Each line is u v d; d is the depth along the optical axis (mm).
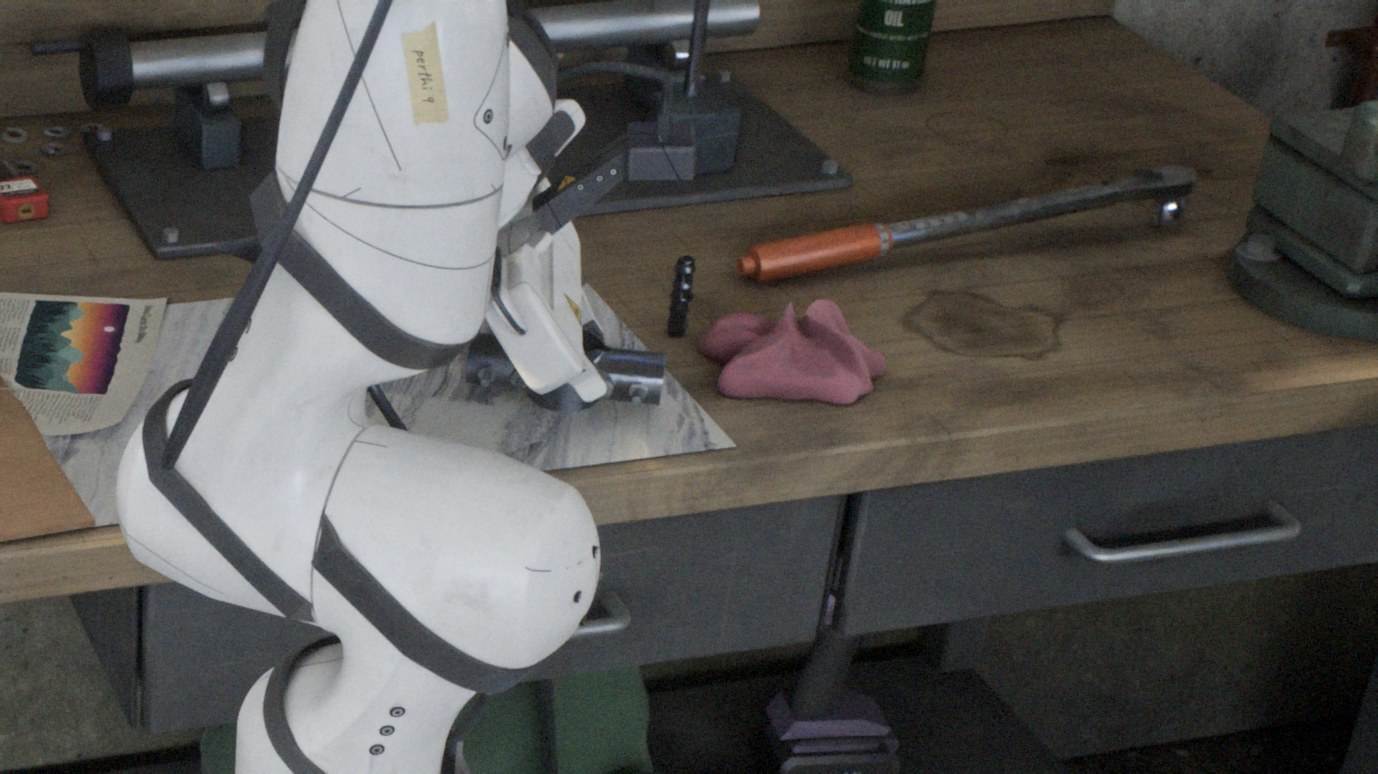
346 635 1427
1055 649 3067
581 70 1802
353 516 1395
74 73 2353
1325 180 2060
